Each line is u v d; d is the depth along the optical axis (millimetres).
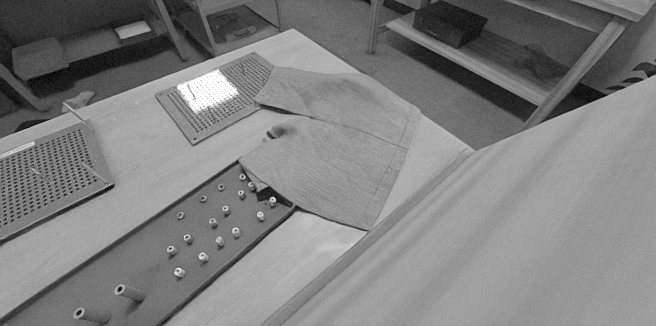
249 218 366
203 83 548
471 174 329
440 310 141
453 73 2050
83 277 315
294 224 364
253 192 391
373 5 1912
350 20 2576
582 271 107
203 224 359
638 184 130
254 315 296
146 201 383
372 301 200
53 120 484
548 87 1600
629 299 86
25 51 1735
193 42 2295
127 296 278
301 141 403
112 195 388
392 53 2214
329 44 2290
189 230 354
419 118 495
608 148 177
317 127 445
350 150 442
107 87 1897
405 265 219
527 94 1555
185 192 393
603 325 84
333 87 507
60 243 343
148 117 491
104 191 392
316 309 257
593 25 1096
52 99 1809
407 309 162
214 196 386
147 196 388
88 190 381
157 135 463
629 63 1598
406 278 198
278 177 373
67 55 1759
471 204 244
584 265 109
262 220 363
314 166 407
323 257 337
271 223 362
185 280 315
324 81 505
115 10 2067
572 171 181
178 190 395
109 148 444
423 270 192
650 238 100
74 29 1981
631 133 175
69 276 313
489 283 136
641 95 216
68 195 376
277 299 306
